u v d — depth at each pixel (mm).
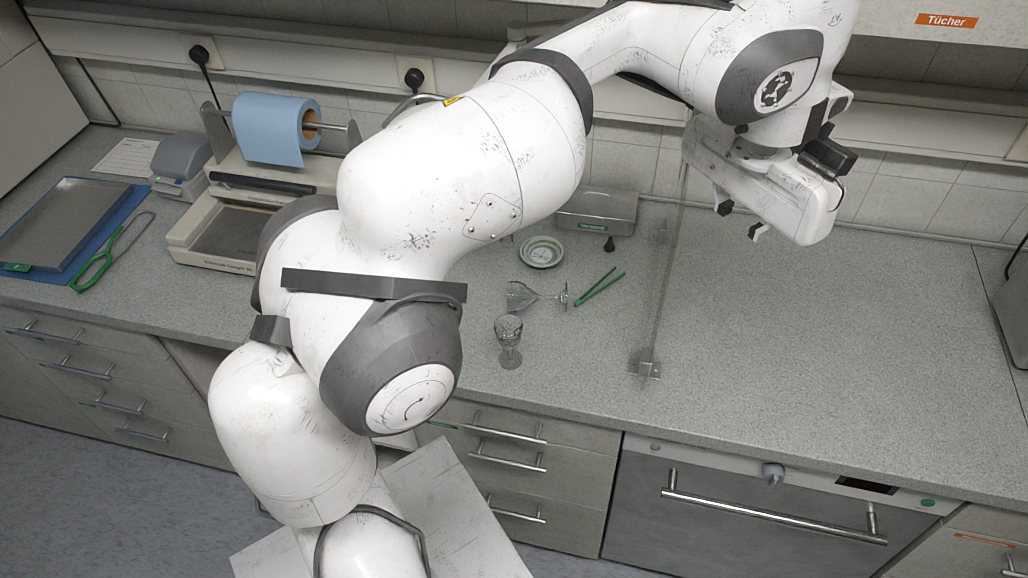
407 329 420
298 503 541
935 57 1146
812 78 563
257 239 1392
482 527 1033
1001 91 1152
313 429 495
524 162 438
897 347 1229
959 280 1338
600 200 1457
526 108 444
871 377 1186
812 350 1231
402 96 1495
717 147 738
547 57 501
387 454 1961
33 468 2092
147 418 1794
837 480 1162
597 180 1536
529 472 1446
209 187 1403
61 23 1509
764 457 1120
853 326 1266
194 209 1430
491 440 1375
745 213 1491
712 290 1339
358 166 420
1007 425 1114
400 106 1022
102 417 1880
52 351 1606
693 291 1338
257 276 513
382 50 1353
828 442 1102
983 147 1185
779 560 1483
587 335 1270
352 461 556
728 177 740
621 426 1161
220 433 487
